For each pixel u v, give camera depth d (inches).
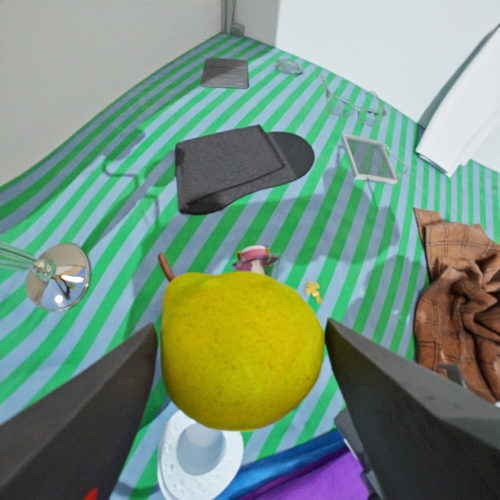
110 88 14.76
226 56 19.92
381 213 15.61
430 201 17.26
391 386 2.11
